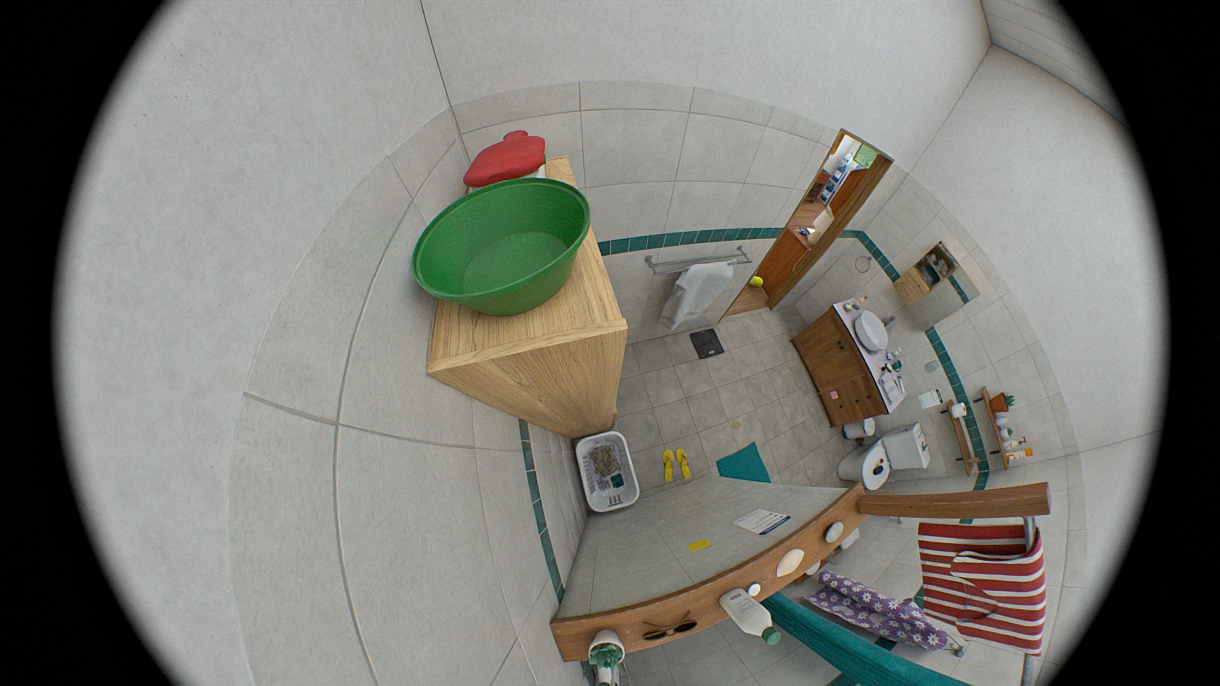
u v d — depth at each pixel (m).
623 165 0.794
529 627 0.275
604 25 0.349
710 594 0.380
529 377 0.432
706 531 0.743
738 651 0.599
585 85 0.507
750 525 0.646
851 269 1.709
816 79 0.458
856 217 1.277
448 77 0.365
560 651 0.299
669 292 1.685
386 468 0.185
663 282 1.558
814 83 0.476
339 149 0.138
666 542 0.760
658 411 2.015
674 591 0.427
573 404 0.717
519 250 0.435
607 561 0.708
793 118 0.635
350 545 0.098
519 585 0.336
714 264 1.282
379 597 0.091
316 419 0.118
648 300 1.711
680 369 2.204
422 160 0.338
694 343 2.310
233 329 0.050
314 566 0.056
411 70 0.230
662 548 0.716
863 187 1.068
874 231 1.345
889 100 0.427
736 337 2.378
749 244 1.387
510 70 0.412
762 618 0.246
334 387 0.147
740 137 0.731
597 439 1.723
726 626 0.842
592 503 1.454
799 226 2.096
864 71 0.354
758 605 0.288
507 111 0.519
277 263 0.089
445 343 0.342
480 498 0.360
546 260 0.421
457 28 0.256
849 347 1.582
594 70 0.469
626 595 0.458
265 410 0.069
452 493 0.289
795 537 0.431
